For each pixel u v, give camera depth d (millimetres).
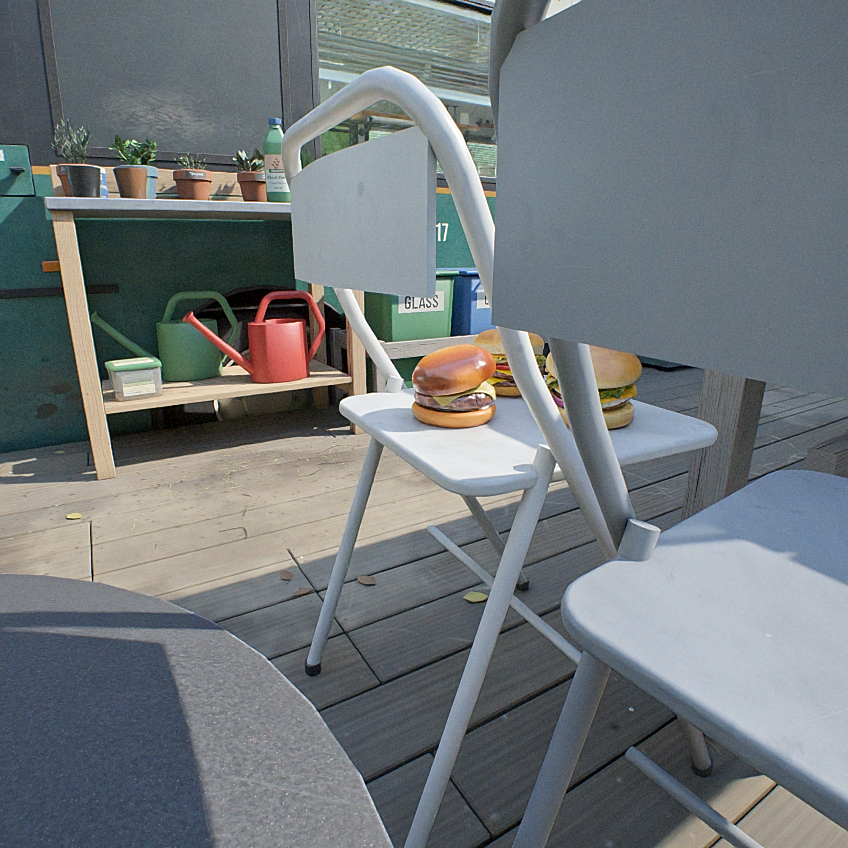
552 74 202
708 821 439
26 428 1876
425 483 1611
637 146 174
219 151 1966
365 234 462
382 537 1306
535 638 962
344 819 208
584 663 381
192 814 192
